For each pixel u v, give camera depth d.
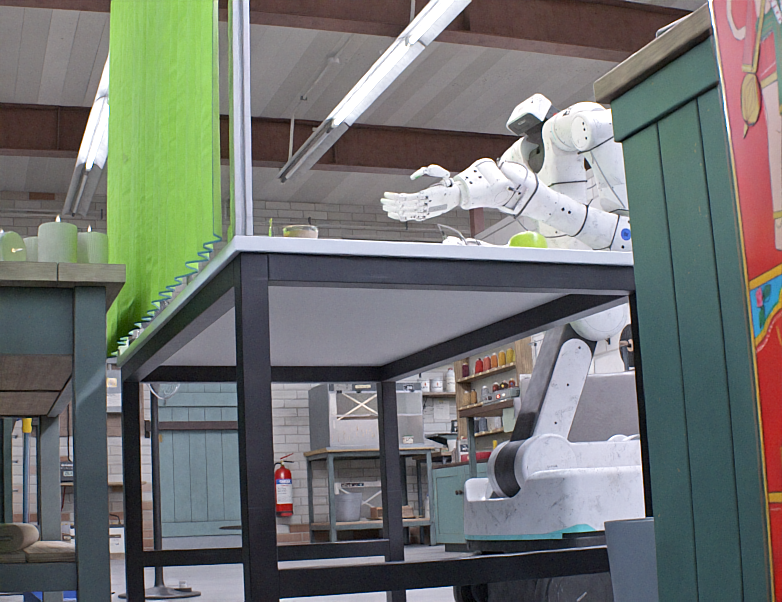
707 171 1.444
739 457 1.367
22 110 7.284
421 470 9.868
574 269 2.058
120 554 8.587
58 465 3.833
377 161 8.074
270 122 7.858
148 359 2.694
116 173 3.094
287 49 6.648
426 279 1.950
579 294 2.313
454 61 6.953
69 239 2.515
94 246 2.605
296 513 9.426
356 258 1.912
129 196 2.853
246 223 1.846
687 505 1.468
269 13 5.419
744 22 0.555
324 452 9.038
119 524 8.638
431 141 8.250
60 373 2.791
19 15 5.936
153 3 2.586
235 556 3.111
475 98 7.615
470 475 6.819
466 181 2.521
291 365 3.267
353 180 9.386
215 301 2.011
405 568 1.837
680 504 1.483
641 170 1.594
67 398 3.289
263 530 1.767
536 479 2.518
